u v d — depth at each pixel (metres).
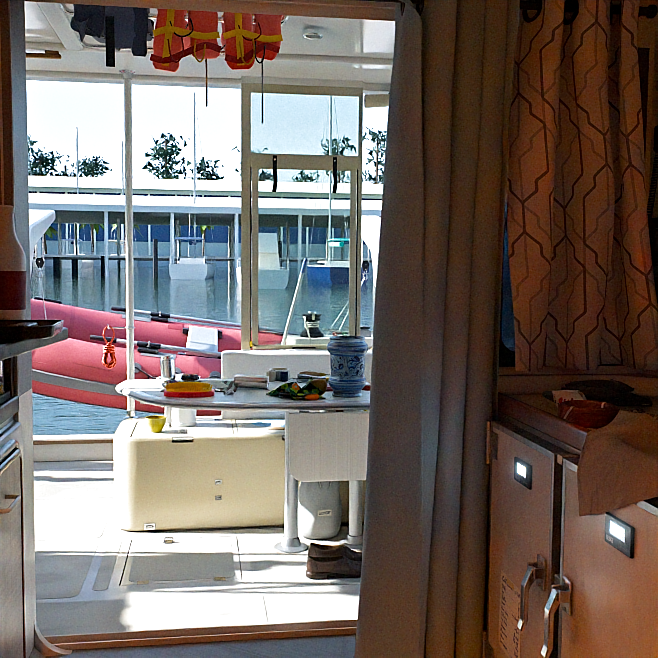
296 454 3.212
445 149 1.945
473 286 1.988
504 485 1.899
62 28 3.419
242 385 3.590
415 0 1.989
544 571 1.665
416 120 1.945
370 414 2.061
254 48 2.867
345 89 4.449
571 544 1.554
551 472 1.640
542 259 2.014
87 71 4.291
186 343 6.827
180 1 2.175
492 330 1.989
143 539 3.845
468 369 2.007
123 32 2.831
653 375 2.207
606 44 2.042
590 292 2.070
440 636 2.019
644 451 1.445
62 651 2.238
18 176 2.039
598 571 1.448
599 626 1.446
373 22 3.399
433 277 1.962
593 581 1.467
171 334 6.830
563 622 1.590
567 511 1.570
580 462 1.519
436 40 1.941
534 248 2.013
